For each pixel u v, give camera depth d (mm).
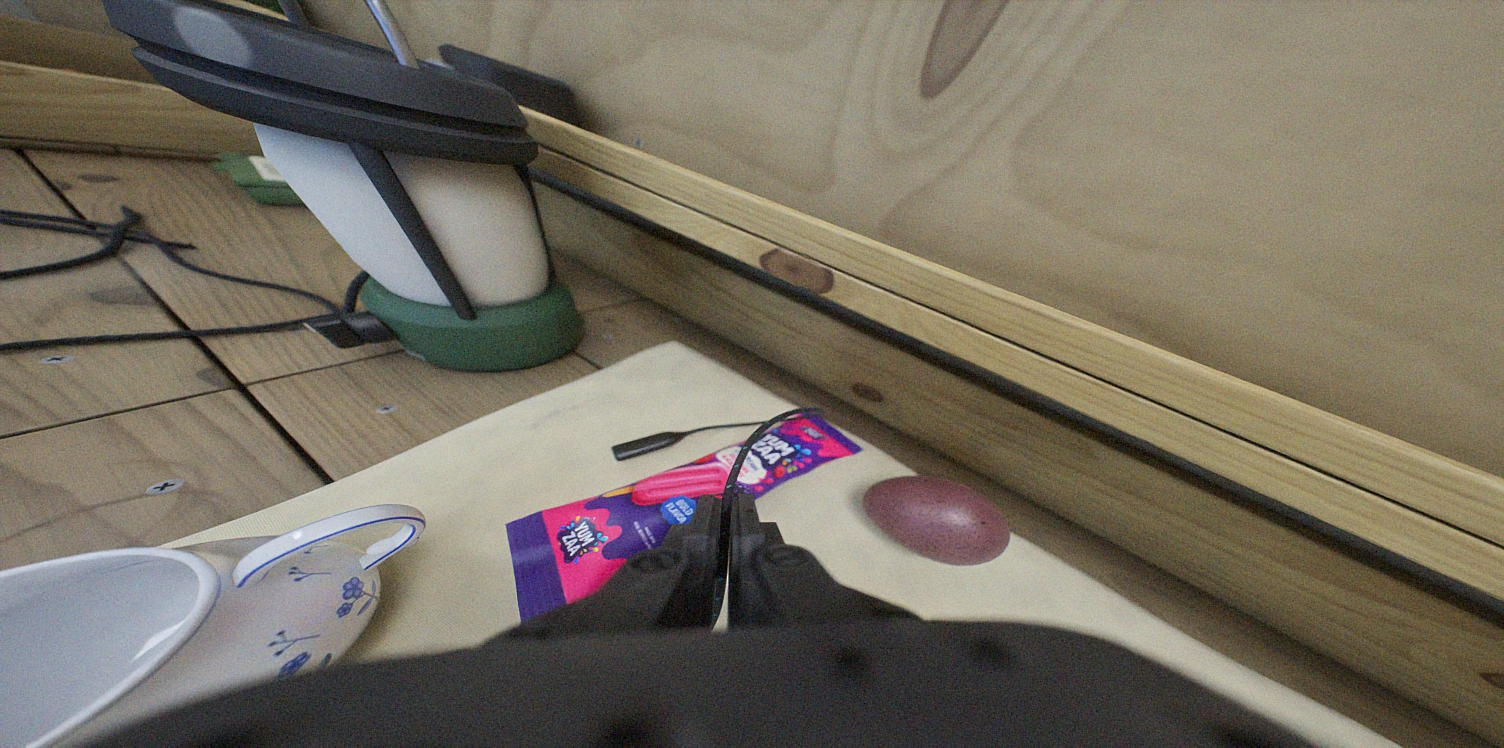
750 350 314
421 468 153
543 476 166
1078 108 129
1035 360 116
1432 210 105
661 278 317
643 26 193
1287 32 100
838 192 193
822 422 237
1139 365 101
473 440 171
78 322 167
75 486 118
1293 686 184
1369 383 134
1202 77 111
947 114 149
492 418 184
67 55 375
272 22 115
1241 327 142
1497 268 105
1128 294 155
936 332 129
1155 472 191
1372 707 187
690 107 208
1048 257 162
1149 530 215
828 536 181
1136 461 193
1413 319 119
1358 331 127
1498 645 158
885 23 142
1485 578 90
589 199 330
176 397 151
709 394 251
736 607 65
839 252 129
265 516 125
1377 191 108
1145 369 101
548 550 129
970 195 163
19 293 171
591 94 239
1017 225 160
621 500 143
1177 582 224
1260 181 118
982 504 162
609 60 216
